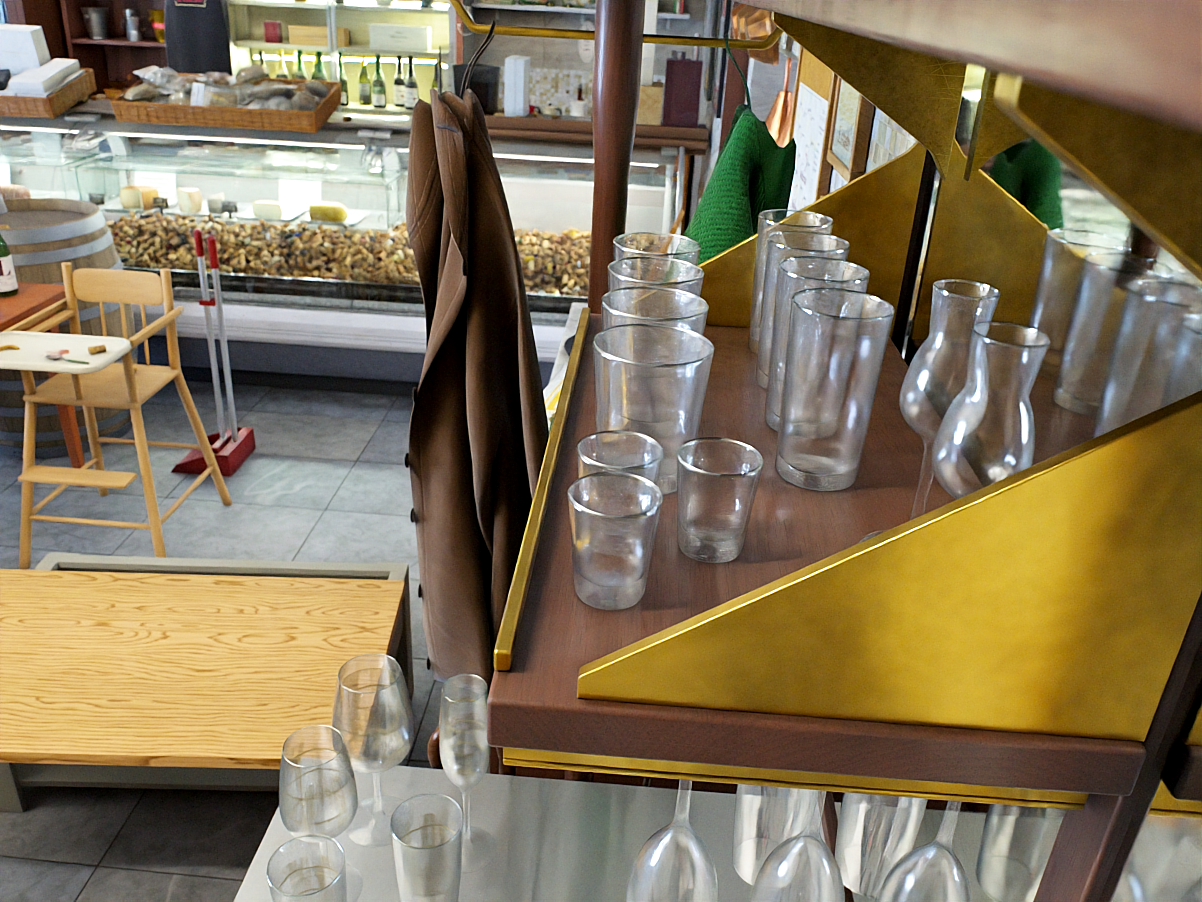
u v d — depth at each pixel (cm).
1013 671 41.5
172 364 320.9
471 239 104.4
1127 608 39.8
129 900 204.4
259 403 438.6
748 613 41.0
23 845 215.3
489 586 125.4
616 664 42.6
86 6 611.8
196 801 229.8
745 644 41.7
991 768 43.0
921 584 39.9
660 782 160.3
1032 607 40.1
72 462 357.1
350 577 250.9
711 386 78.2
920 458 68.0
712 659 42.2
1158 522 38.1
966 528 38.7
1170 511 37.8
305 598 211.8
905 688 42.2
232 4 594.5
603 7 95.9
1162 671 41.0
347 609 209.0
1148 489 37.5
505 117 438.7
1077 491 37.7
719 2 456.7
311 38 597.8
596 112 100.5
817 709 43.0
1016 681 41.7
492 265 106.1
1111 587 39.4
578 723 43.4
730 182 100.2
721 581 52.7
